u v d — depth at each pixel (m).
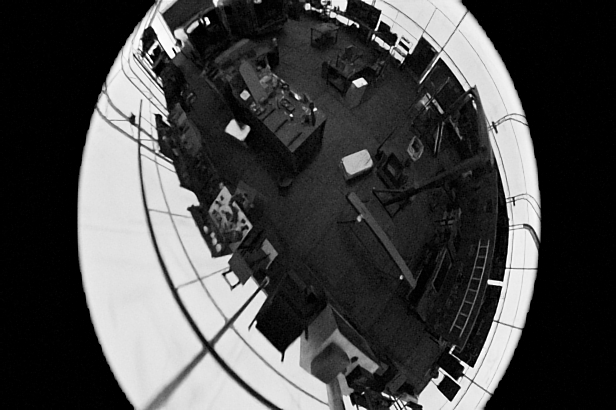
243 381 0.814
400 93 3.943
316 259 3.339
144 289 0.636
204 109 3.637
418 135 3.784
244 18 2.643
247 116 3.477
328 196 3.471
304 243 3.362
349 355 1.616
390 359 2.864
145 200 0.904
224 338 1.320
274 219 3.387
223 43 3.433
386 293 3.306
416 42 2.591
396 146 3.680
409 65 3.821
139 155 0.931
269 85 2.728
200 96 3.701
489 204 1.647
